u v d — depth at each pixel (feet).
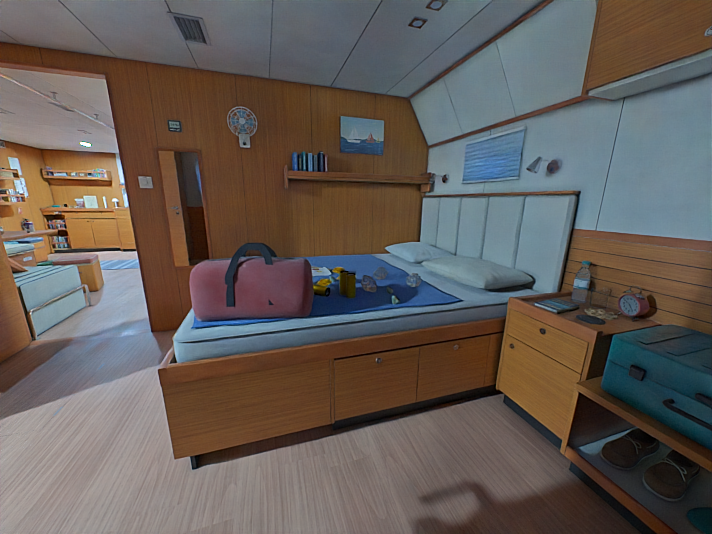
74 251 19.384
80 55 6.209
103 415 4.888
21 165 16.948
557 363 4.085
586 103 4.739
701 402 2.702
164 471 3.897
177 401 3.571
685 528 2.970
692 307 3.703
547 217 5.322
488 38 5.472
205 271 3.770
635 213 4.208
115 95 6.543
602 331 3.594
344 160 8.490
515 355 4.784
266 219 8.199
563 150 5.146
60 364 6.367
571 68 4.662
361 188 8.852
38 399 5.256
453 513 3.415
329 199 8.625
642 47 3.506
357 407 4.468
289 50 5.999
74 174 19.010
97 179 19.439
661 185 3.915
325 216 8.709
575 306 4.466
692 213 3.649
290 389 4.026
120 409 5.032
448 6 4.592
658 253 3.990
